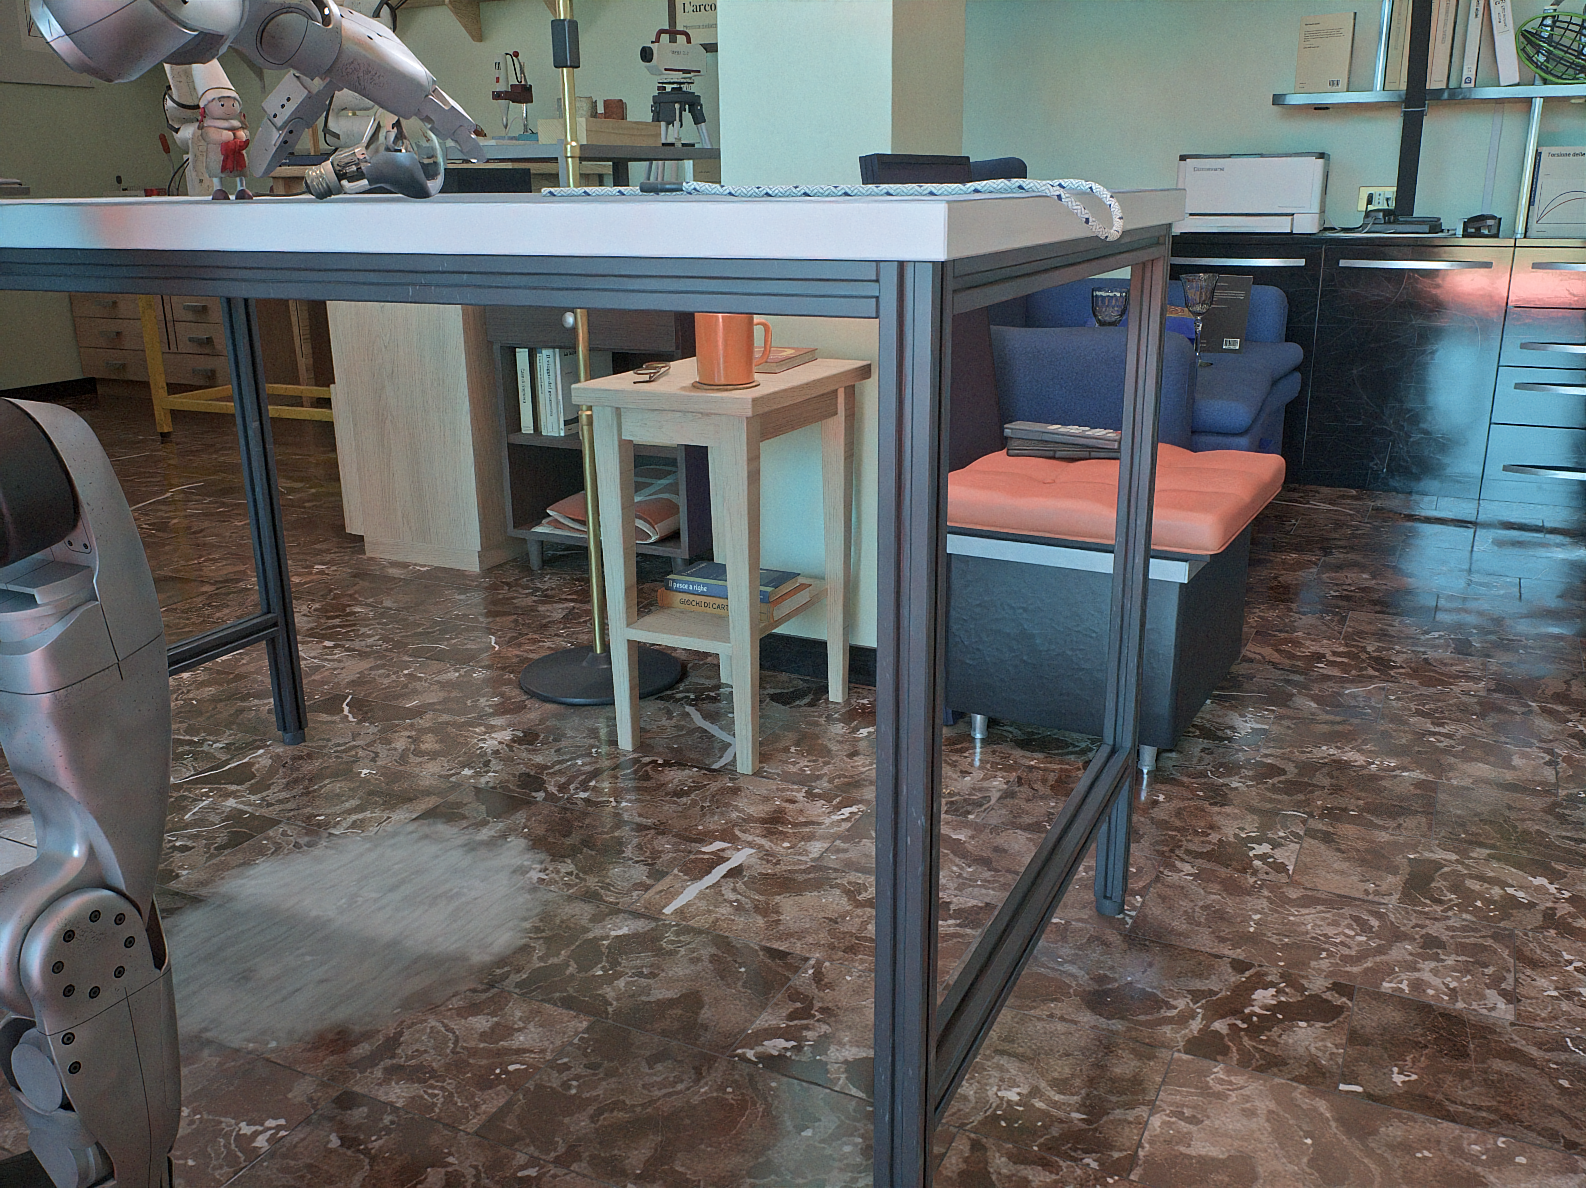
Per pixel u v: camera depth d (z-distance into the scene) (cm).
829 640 224.0
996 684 203.8
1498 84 380.0
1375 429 365.2
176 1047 95.7
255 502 200.8
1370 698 225.8
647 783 196.6
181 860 175.5
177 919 161.3
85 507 82.8
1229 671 238.8
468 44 525.1
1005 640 201.1
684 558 287.6
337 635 262.8
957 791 193.0
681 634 198.4
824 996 144.8
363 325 300.3
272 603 204.3
